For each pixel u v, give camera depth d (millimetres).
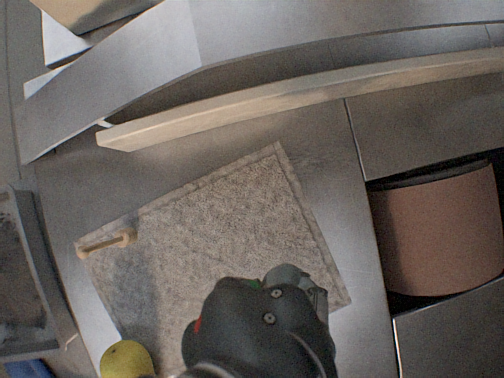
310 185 362
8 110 1220
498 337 373
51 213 360
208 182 356
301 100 324
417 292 381
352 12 237
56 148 357
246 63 356
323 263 361
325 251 360
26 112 332
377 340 370
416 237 371
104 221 361
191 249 359
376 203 414
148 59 255
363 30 238
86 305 365
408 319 369
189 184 356
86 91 287
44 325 670
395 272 406
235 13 236
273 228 359
